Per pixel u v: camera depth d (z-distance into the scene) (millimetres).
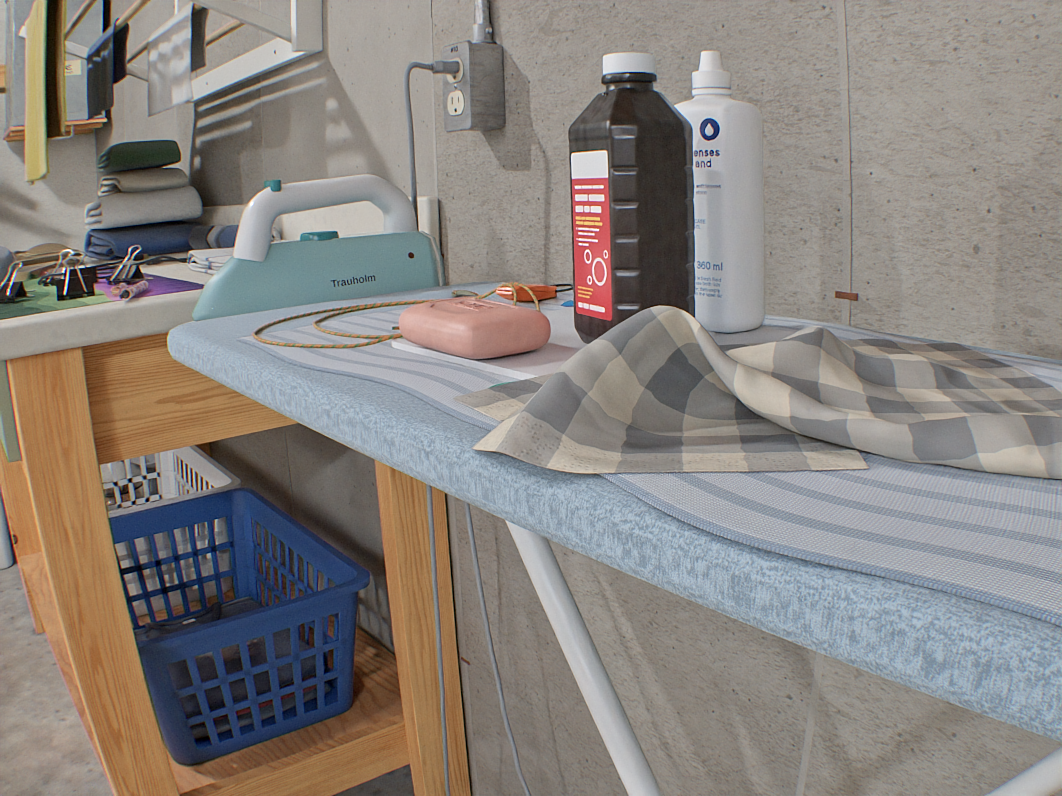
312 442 1600
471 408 421
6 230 2710
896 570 230
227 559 1682
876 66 632
